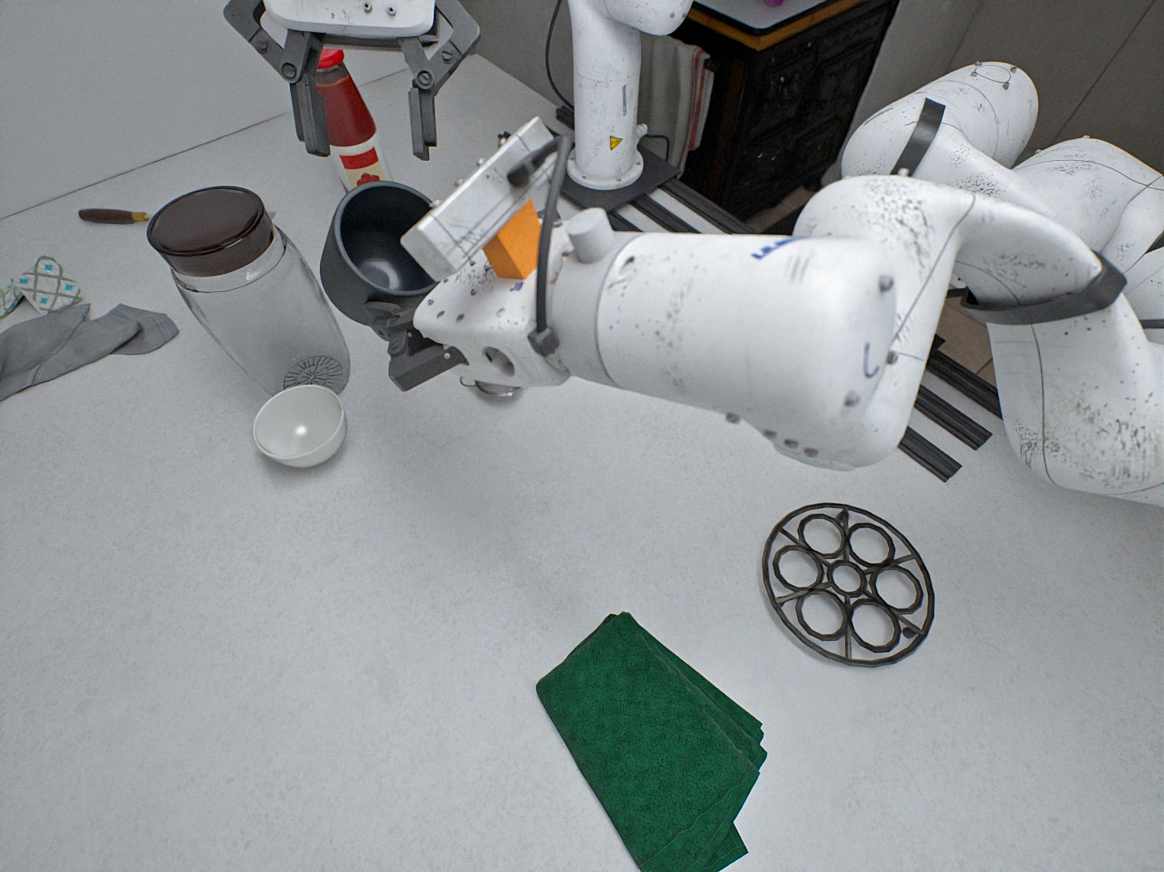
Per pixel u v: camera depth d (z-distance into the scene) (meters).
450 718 0.517
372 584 0.584
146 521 0.623
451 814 0.478
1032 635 0.553
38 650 0.551
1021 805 0.479
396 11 0.342
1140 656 0.542
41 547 0.607
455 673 0.537
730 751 0.477
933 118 0.426
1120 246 0.422
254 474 0.654
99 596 0.579
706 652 0.546
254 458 0.665
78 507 0.633
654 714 0.491
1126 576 0.584
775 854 0.462
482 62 1.170
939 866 0.457
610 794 0.463
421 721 0.516
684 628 0.558
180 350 0.755
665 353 0.226
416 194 0.379
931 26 2.081
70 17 0.812
